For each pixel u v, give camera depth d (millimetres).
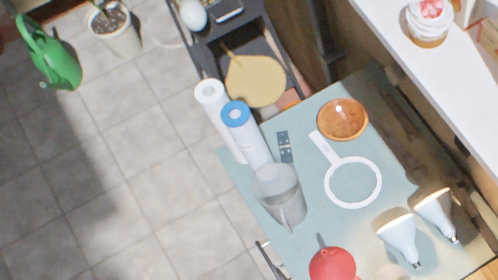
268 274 1999
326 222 1192
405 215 1108
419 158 1239
